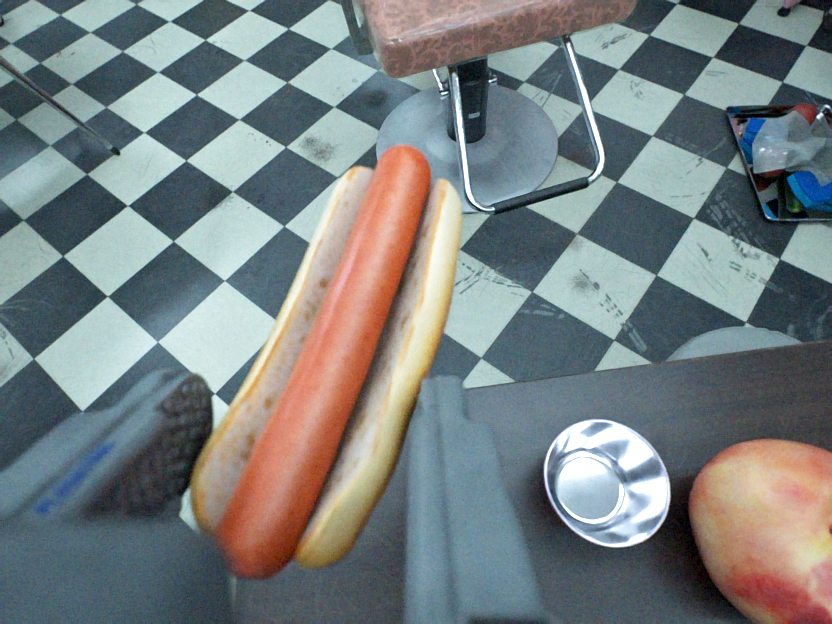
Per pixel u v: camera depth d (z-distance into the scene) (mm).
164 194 1436
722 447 285
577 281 1208
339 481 111
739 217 1270
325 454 111
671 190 1326
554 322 1158
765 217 1251
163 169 1487
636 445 256
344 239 146
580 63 1603
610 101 1508
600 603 252
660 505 239
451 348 1142
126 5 1948
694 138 1413
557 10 894
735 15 1676
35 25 1921
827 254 1201
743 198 1299
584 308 1171
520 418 301
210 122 1576
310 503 107
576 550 264
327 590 262
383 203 135
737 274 1190
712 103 1477
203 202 1410
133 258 1329
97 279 1303
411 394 122
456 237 140
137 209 1414
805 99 1462
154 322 1227
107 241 1364
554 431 296
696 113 1461
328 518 101
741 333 770
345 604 259
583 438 271
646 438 290
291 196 1401
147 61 1758
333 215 142
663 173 1357
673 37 1639
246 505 99
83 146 1560
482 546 64
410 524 70
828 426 287
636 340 1123
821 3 1680
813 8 1669
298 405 111
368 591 261
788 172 1297
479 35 889
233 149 1509
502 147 1391
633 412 298
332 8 1845
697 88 1512
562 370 1100
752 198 1297
